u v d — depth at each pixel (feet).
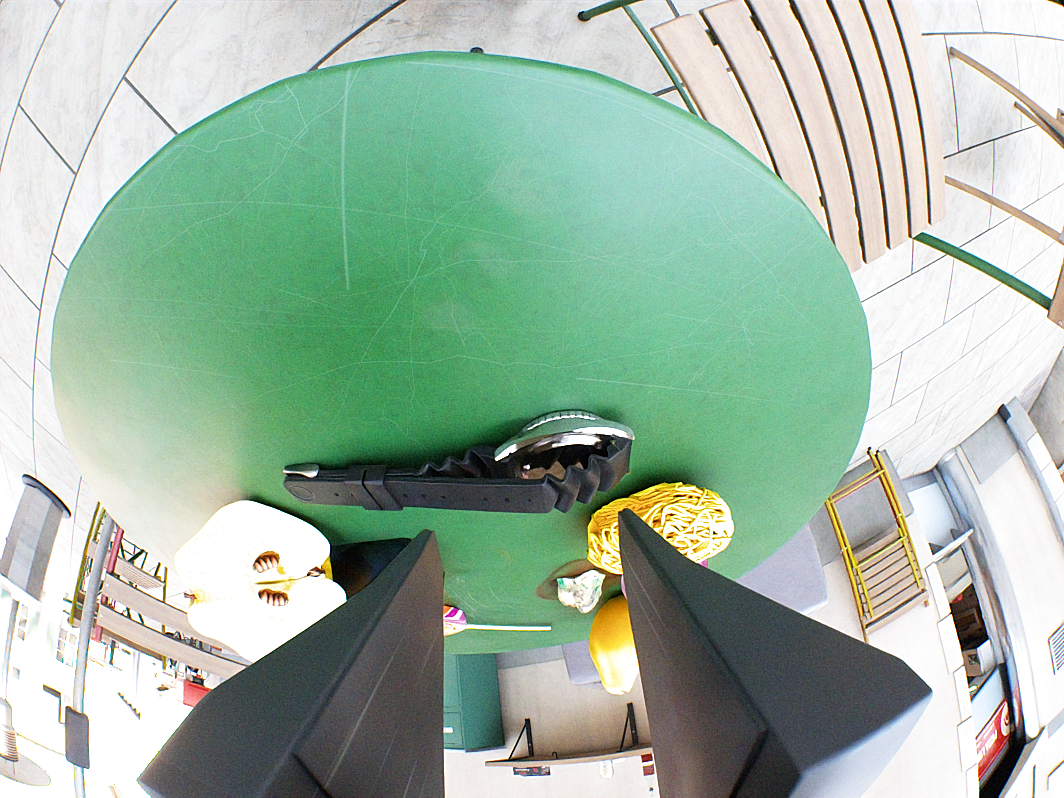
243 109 0.227
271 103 0.231
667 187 0.334
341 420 0.516
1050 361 4.707
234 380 0.445
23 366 2.445
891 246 1.194
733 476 0.717
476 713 6.434
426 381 0.483
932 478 7.272
